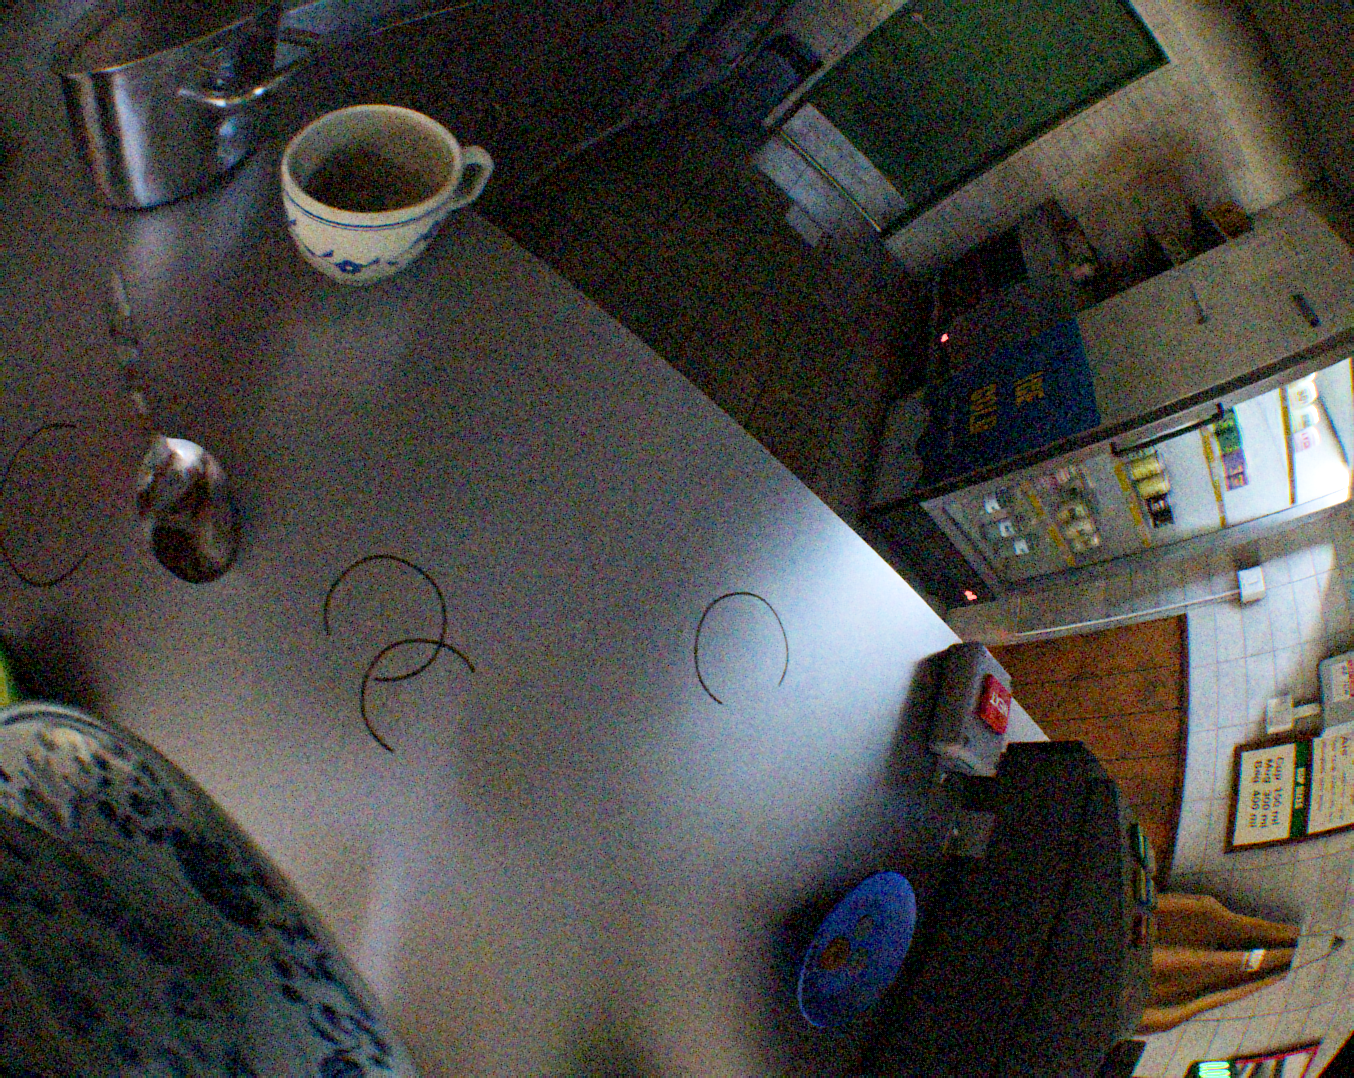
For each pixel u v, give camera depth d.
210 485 0.158
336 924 0.143
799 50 1.844
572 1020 0.175
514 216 1.355
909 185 2.307
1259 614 0.807
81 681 0.113
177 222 0.163
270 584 0.170
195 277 0.168
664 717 0.244
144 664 0.132
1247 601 0.864
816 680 0.299
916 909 0.279
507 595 0.221
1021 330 1.611
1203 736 0.818
